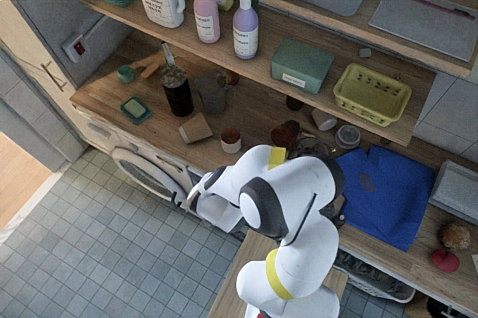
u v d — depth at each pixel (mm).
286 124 1321
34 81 1744
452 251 1186
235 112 1450
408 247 1194
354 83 1079
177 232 2140
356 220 1227
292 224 606
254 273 806
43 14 1220
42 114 1942
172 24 1179
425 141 1377
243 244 1227
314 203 619
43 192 2269
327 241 609
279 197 586
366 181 1285
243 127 1417
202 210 972
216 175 830
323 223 627
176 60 1579
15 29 1308
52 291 1997
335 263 2029
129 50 1609
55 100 1872
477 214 1148
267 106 1461
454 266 1120
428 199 1215
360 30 766
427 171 1255
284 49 1053
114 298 1976
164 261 2064
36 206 2227
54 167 2298
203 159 1355
